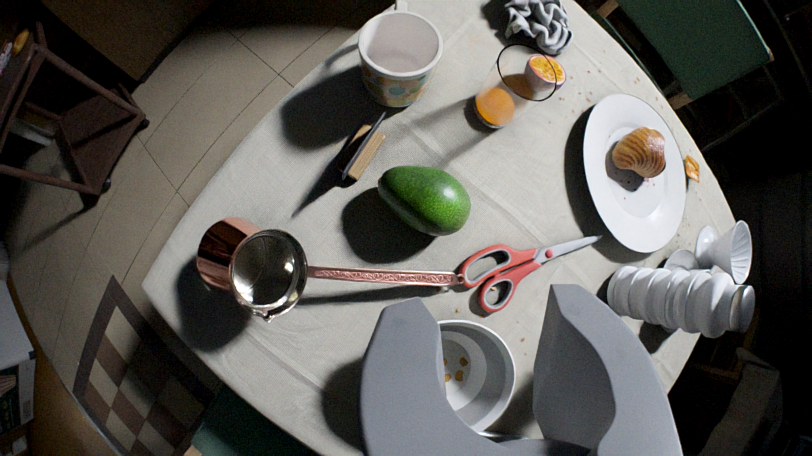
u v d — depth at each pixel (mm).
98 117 800
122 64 730
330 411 327
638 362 69
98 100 800
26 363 532
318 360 330
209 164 1009
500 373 310
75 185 660
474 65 387
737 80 1020
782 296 681
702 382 1347
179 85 997
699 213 447
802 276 541
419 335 98
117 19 566
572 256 390
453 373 337
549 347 113
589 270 393
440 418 66
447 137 373
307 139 347
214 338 310
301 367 326
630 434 51
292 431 315
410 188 299
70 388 734
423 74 288
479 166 377
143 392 865
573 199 396
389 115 364
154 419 859
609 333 84
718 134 1062
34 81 507
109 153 811
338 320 338
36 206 773
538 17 390
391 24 302
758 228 788
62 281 805
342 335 337
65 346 766
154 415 863
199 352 304
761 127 1141
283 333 326
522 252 365
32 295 719
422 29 303
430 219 300
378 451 59
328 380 330
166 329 928
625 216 397
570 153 400
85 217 869
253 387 312
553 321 110
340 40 1122
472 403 318
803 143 859
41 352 691
